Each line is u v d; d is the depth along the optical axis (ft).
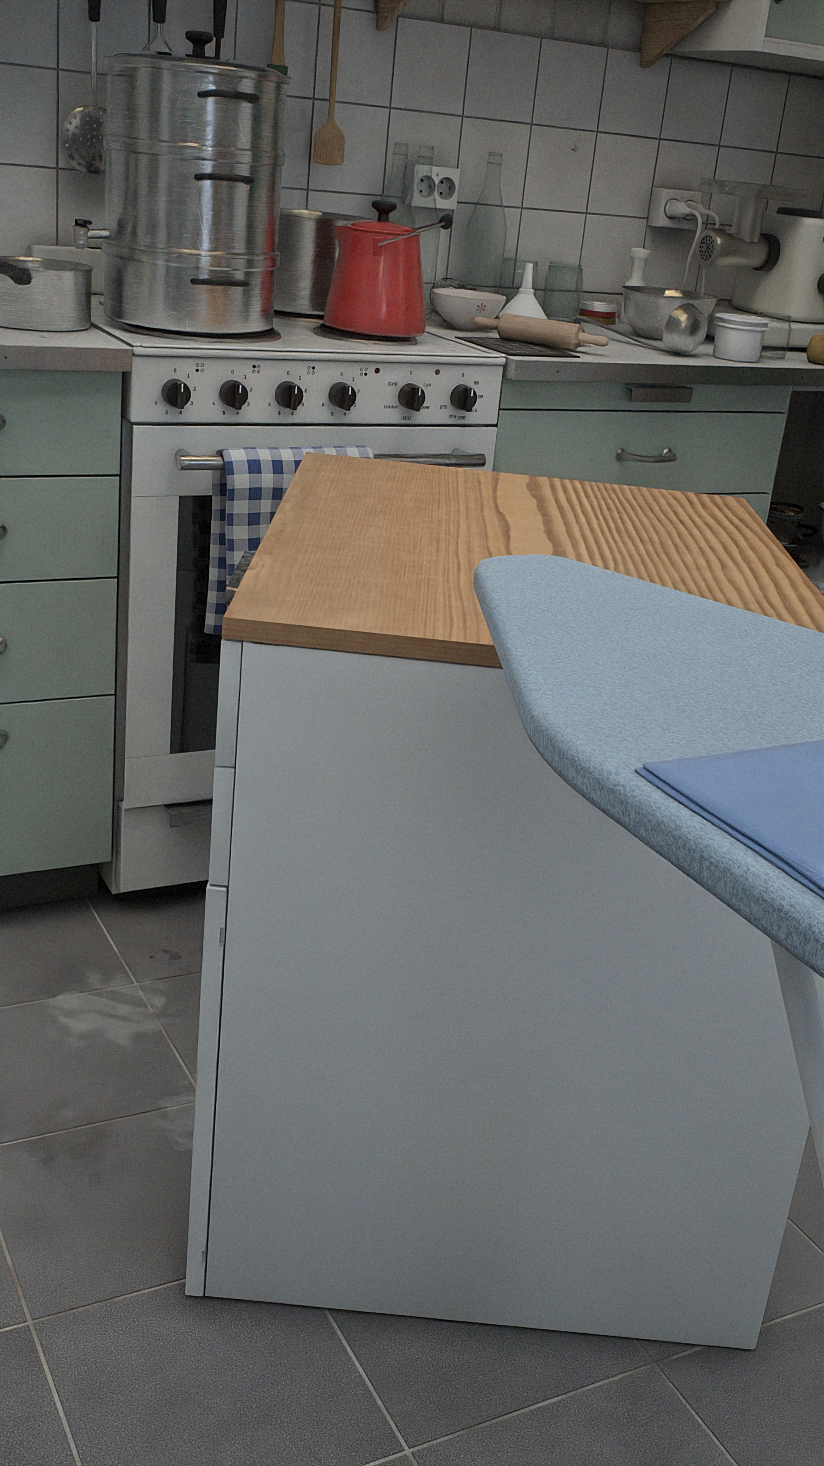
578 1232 5.110
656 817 2.586
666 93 9.441
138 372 6.604
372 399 7.184
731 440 8.362
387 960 4.721
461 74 8.762
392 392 7.219
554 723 2.919
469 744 4.431
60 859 7.412
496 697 4.372
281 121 6.801
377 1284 5.221
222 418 6.868
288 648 4.335
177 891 7.998
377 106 8.612
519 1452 4.782
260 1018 4.817
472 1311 5.256
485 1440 4.814
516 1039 4.820
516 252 9.383
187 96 6.456
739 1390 5.117
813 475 10.994
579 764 2.789
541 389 7.658
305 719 4.415
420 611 4.547
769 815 2.536
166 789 7.462
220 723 4.433
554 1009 4.773
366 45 8.438
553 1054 4.838
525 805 4.502
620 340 8.637
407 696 4.379
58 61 7.736
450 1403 4.941
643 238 9.762
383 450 7.296
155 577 6.996
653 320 8.722
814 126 10.045
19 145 7.798
